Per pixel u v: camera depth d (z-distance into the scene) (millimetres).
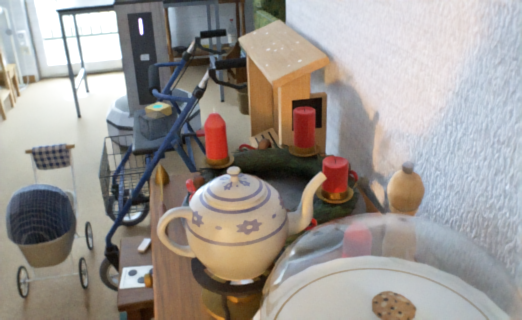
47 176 2795
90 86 4272
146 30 2720
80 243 2208
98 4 3324
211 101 3828
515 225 564
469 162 642
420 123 758
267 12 4025
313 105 1112
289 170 997
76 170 2853
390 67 835
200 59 4717
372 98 924
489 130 593
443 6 655
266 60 1178
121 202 1898
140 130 1867
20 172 2848
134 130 1872
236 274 622
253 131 1530
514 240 569
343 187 819
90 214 2424
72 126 3461
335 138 1160
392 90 839
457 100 652
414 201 680
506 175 571
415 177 681
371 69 912
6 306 1844
